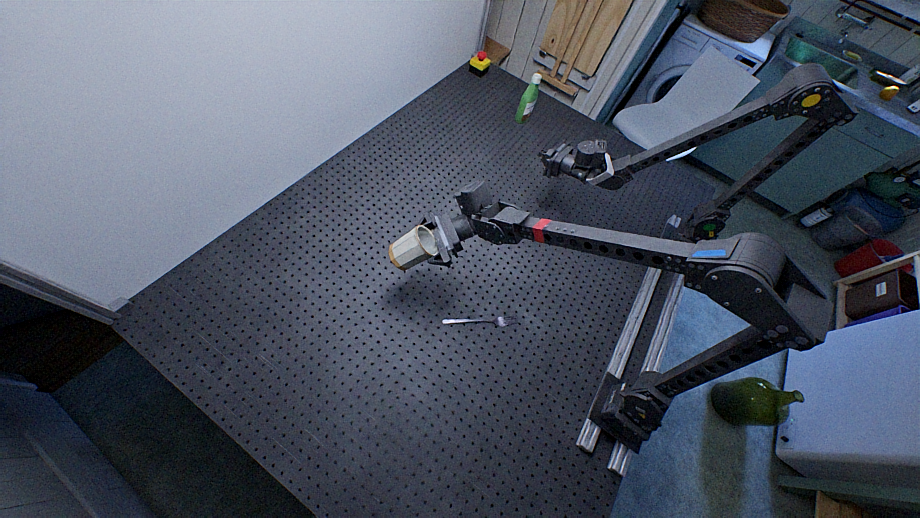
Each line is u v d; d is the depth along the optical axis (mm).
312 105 914
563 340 918
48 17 452
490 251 1023
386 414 759
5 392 1180
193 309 802
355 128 1122
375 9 905
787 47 2318
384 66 1066
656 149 851
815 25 2257
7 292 1326
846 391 1603
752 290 376
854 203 2568
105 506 1088
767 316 382
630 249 491
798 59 2325
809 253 2554
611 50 1623
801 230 2671
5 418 1110
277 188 983
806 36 2311
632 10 1473
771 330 387
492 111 1358
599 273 1049
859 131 2088
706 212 950
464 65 1486
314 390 759
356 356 810
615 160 927
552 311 956
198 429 1407
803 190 2464
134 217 694
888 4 2033
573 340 923
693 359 564
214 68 658
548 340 911
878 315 2029
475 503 704
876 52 2189
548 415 815
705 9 2212
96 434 1345
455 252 737
